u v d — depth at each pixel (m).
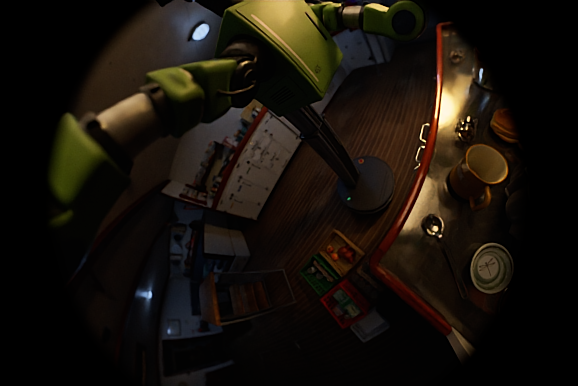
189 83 0.073
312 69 0.169
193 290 2.905
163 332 1.149
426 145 0.159
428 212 0.158
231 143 1.549
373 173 0.823
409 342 0.280
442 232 0.124
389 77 0.953
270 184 2.042
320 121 0.494
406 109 0.792
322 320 0.878
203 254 1.545
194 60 0.525
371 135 1.126
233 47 0.099
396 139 0.887
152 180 0.999
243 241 2.442
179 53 0.331
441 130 0.139
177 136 0.112
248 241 2.387
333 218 1.253
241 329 1.686
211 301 0.716
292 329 1.037
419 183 0.167
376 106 1.111
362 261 0.886
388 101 0.976
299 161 1.960
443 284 0.088
